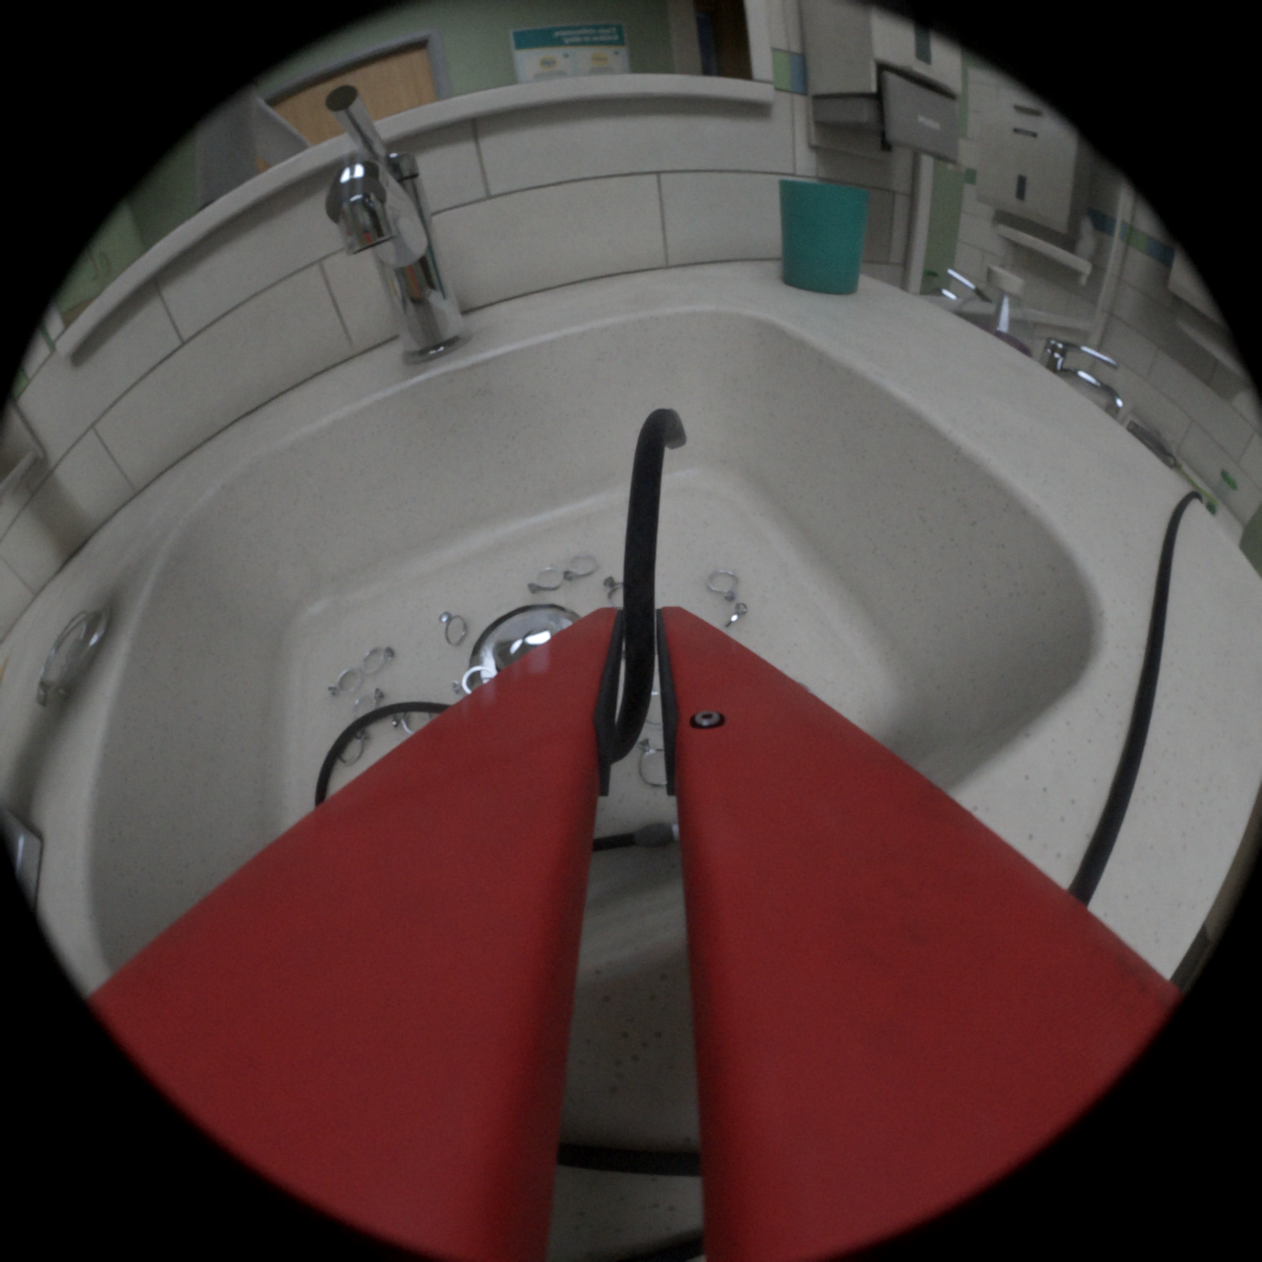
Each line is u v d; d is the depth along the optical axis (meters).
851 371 0.209
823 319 0.249
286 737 0.255
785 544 0.307
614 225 0.314
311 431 0.244
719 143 0.263
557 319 0.281
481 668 0.276
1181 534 0.118
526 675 0.062
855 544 0.250
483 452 0.302
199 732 0.185
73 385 0.164
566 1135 0.051
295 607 0.306
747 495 0.339
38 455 0.167
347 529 0.299
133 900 0.094
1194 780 0.063
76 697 0.131
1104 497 0.135
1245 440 0.284
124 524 0.250
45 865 0.070
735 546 0.313
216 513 0.235
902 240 0.373
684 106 0.227
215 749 0.193
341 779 0.239
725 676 0.060
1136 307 0.425
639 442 0.097
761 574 0.296
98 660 0.144
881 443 0.208
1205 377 0.331
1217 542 0.111
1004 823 0.077
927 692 0.212
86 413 0.193
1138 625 0.097
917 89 0.150
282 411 0.280
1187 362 0.363
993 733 0.122
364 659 0.290
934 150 0.200
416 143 0.198
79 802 0.093
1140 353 0.481
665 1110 0.054
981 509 0.162
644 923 0.107
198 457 0.281
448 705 0.255
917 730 0.210
